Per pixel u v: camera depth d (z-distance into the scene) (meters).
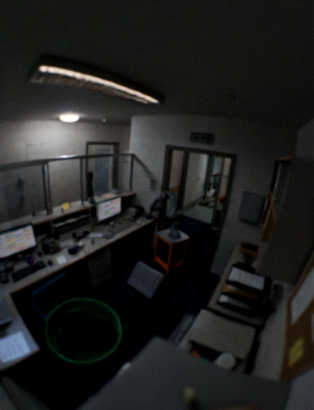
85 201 2.585
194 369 0.405
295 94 0.745
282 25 0.240
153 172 2.995
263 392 0.259
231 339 0.873
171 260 2.683
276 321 0.806
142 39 0.539
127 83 1.095
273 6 0.170
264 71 0.633
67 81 0.934
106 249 2.215
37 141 2.875
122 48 0.619
